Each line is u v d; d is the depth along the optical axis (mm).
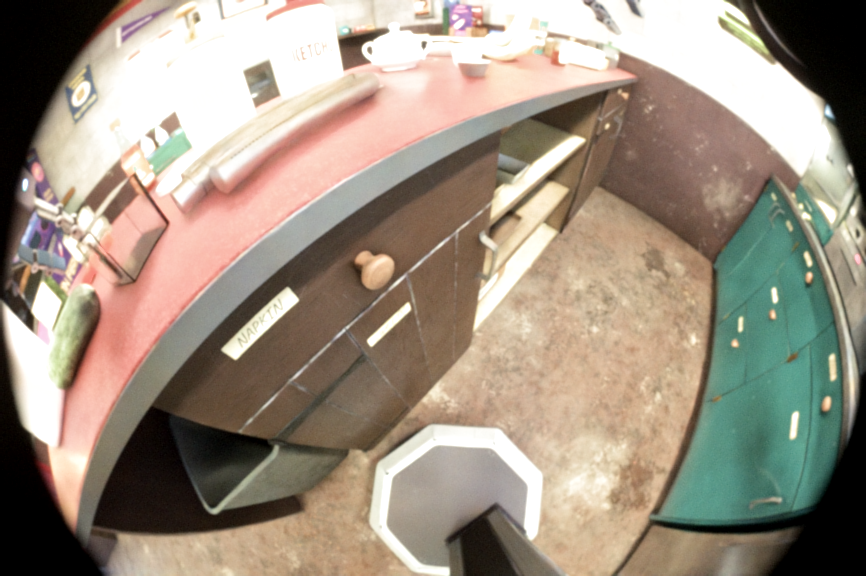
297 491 649
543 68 468
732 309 810
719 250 1162
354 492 770
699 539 270
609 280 1218
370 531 686
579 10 783
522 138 805
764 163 544
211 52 172
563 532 639
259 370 230
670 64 681
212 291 134
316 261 224
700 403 806
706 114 722
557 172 1038
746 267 768
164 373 118
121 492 128
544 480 766
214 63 190
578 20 849
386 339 418
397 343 459
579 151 890
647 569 353
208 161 174
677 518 435
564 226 1228
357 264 265
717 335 874
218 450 524
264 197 173
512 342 1072
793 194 362
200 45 151
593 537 601
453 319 629
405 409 771
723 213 1003
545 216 949
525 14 363
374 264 247
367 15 1537
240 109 286
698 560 199
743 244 844
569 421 877
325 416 399
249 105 303
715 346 852
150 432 341
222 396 200
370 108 267
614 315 1108
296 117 200
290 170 192
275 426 299
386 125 227
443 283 468
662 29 532
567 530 640
